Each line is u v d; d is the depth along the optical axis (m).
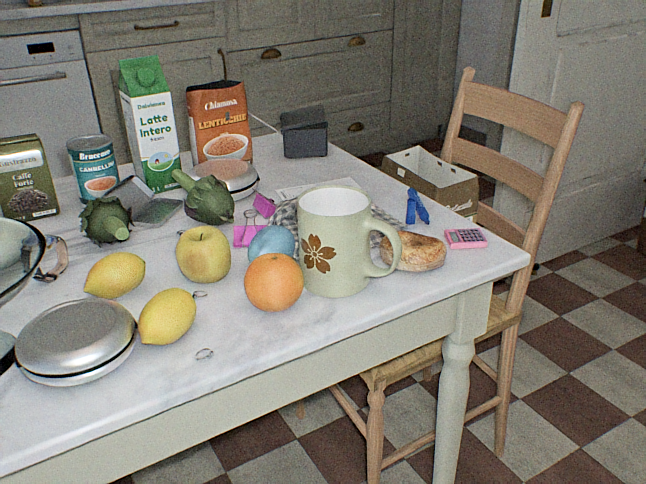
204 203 0.946
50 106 2.309
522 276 1.220
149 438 0.715
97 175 1.022
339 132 3.078
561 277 2.201
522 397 1.679
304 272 0.801
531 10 1.704
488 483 1.435
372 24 2.910
